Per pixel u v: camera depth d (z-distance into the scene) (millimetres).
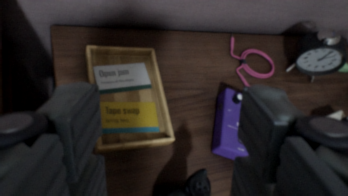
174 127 462
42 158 55
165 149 438
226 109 474
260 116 78
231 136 452
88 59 434
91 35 486
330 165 54
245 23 639
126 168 401
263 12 617
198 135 472
